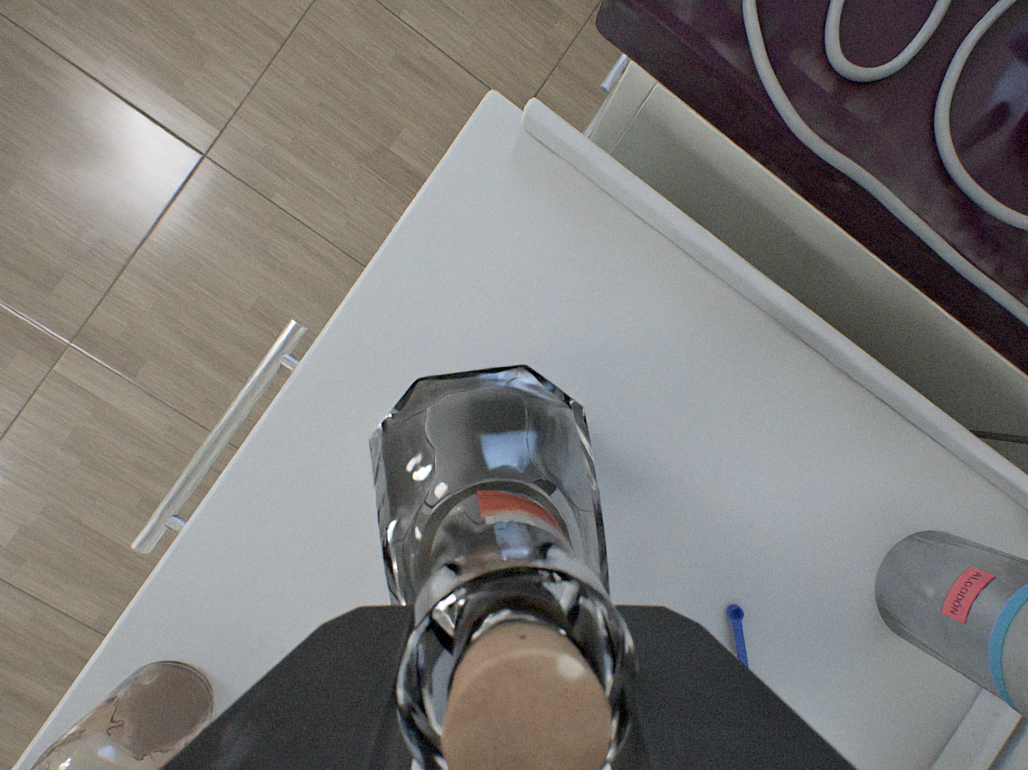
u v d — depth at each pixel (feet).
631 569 1.013
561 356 0.978
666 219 0.925
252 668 0.942
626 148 1.161
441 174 0.938
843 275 1.092
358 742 0.222
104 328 3.451
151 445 3.517
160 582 0.918
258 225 3.526
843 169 0.836
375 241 3.615
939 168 0.867
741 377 1.020
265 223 3.530
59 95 3.359
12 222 3.364
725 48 0.818
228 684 0.939
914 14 0.849
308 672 0.260
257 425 0.927
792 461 1.040
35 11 3.323
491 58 3.644
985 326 0.973
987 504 1.092
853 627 1.072
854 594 1.069
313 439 0.935
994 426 1.270
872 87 0.847
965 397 1.231
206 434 3.552
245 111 3.484
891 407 1.047
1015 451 1.318
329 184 3.564
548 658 0.216
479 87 3.644
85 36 3.360
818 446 1.045
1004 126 0.876
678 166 1.102
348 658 0.269
